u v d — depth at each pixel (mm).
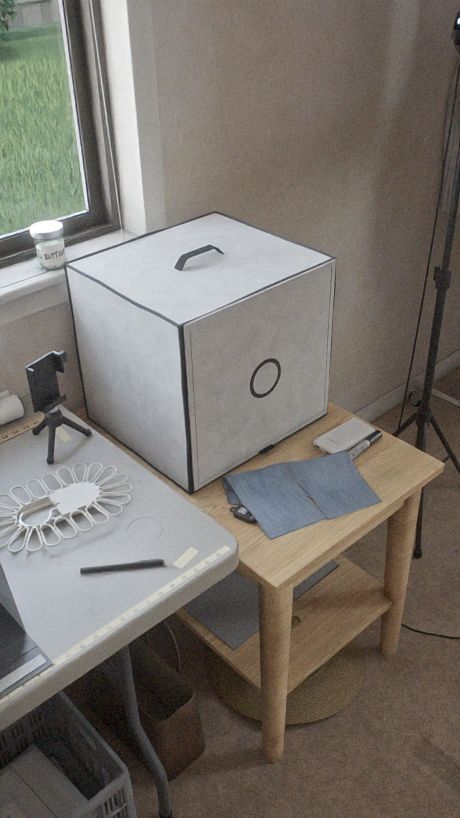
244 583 1982
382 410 2946
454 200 1948
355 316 2587
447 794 1748
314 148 2120
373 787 1765
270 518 1561
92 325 1660
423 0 2173
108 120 1754
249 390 1610
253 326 1535
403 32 2171
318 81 2027
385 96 2231
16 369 1757
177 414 1539
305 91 2010
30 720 1804
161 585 1296
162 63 1687
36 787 1683
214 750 1848
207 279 1565
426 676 2003
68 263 1644
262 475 1641
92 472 1545
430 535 2423
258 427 1685
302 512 1577
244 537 1527
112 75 1693
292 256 1648
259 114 1936
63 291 1741
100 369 1715
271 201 2092
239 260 1638
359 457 1725
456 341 3149
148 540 1384
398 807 1726
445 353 3127
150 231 1842
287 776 1791
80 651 1190
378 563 2331
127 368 1619
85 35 1661
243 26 1793
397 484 1647
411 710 1924
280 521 1557
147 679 1960
